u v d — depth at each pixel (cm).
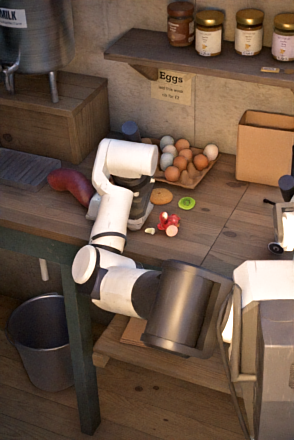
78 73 240.0
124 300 137.3
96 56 233.6
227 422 262.5
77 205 213.3
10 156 232.2
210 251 194.6
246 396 128.9
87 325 234.9
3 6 204.4
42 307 281.7
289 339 111.9
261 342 115.6
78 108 222.4
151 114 237.1
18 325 276.3
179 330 124.6
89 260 147.9
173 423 262.9
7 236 213.2
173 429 260.9
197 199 213.6
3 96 228.3
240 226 202.7
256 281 126.8
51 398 273.8
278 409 116.2
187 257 193.0
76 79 235.9
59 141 229.1
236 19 199.1
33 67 213.2
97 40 230.2
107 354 228.9
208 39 199.8
